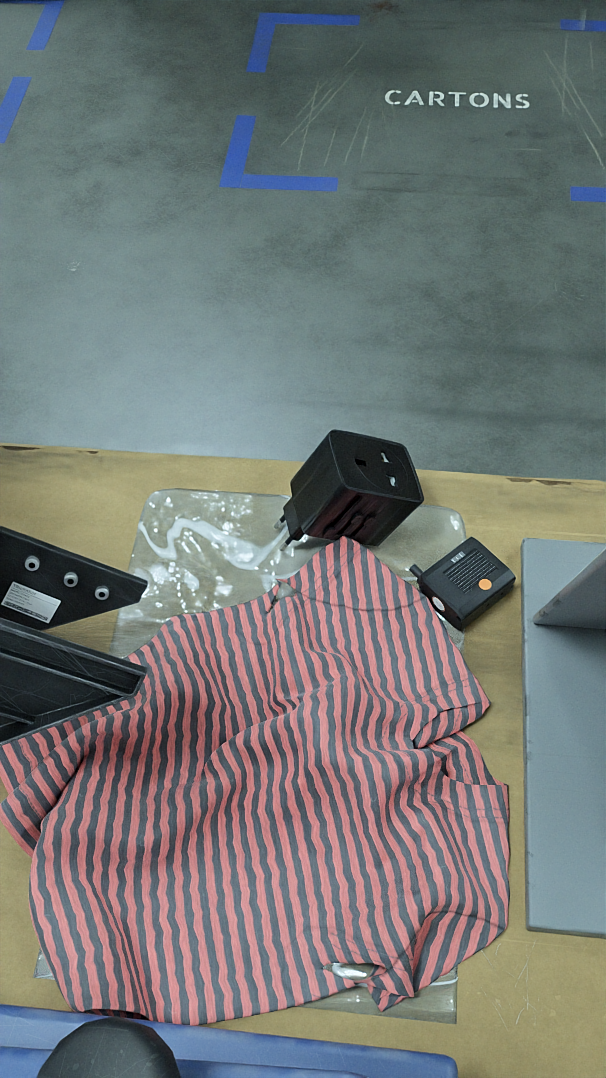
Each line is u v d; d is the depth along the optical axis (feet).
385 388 6.278
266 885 1.817
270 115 7.853
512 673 2.039
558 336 6.464
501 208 7.159
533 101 7.828
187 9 8.724
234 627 2.107
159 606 2.154
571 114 7.721
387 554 2.204
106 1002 1.605
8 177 7.554
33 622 1.457
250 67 8.212
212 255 7.002
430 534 2.229
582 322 6.524
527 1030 1.683
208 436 6.120
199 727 1.967
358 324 6.588
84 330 6.650
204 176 7.475
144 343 6.565
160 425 6.181
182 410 6.241
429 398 6.220
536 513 2.250
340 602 2.130
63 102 8.047
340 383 6.314
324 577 2.162
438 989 1.722
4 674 1.239
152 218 7.238
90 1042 0.897
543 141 7.554
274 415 6.191
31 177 7.544
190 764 1.949
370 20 8.526
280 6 8.695
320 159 7.534
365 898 1.782
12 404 6.319
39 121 7.921
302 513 2.105
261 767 1.907
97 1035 0.899
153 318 6.687
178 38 8.484
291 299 6.737
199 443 6.093
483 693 2.004
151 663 2.055
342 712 1.878
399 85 8.006
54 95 8.104
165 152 7.649
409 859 1.811
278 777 1.881
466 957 1.744
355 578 2.160
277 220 7.177
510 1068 1.654
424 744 1.938
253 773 1.907
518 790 1.907
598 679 1.983
